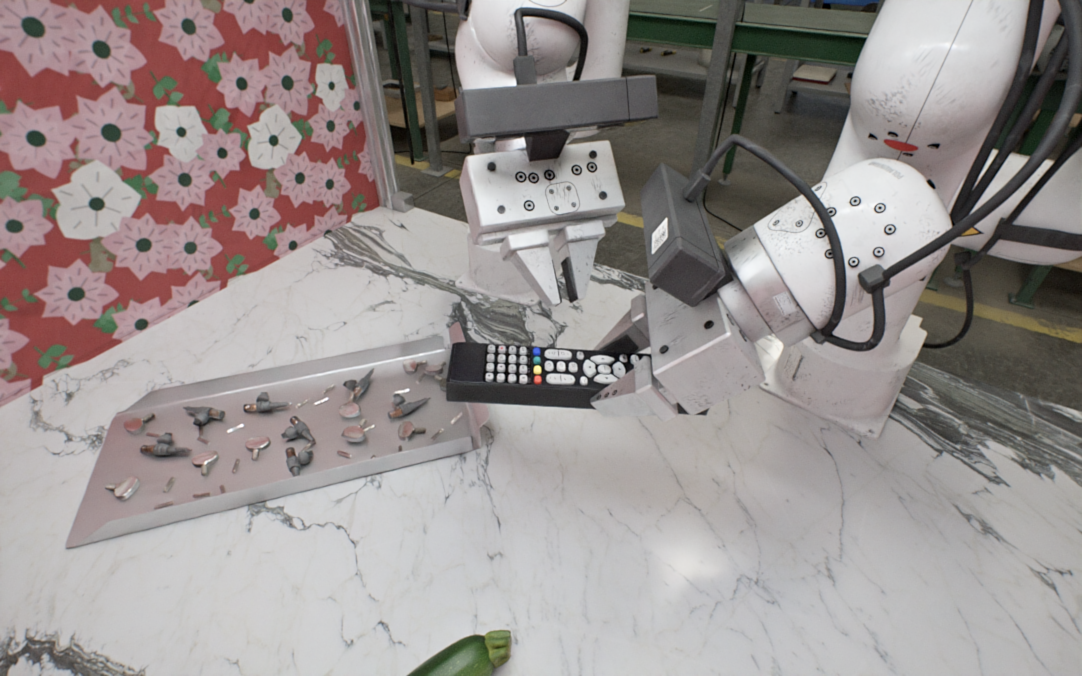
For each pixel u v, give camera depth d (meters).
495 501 0.528
